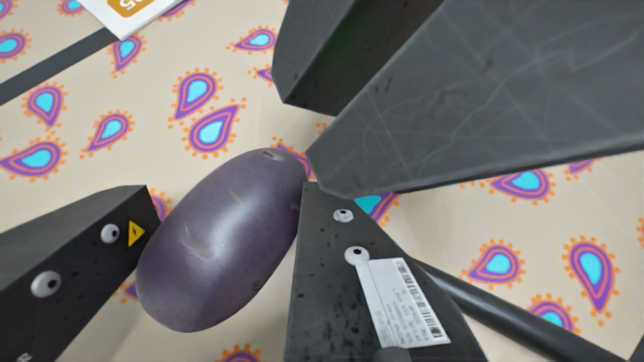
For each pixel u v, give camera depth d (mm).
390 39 56
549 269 123
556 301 119
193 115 145
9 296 54
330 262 60
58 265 65
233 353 111
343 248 64
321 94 64
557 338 100
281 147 140
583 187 136
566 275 122
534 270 123
